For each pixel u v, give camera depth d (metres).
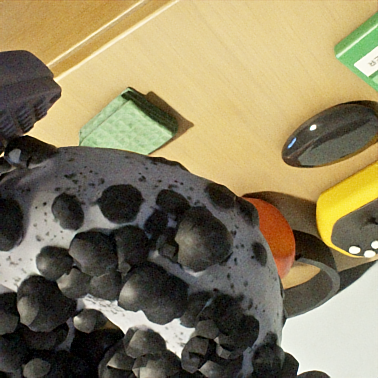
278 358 0.109
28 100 0.096
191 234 0.096
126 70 0.444
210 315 0.100
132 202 0.100
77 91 0.462
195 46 0.426
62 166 0.106
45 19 0.549
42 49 0.505
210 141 0.501
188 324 0.102
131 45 0.426
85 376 0.116
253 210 0.113
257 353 0.107
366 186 0.500
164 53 0.431
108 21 0.445
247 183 0.543
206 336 0.101
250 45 0.424
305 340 0.672
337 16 0.403
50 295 0.101
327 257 0.582
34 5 0.601
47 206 0.100
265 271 0.111
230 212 0.110
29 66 0.103
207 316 0.100
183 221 0.097
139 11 0.424
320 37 0.417
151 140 0.478
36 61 0.108
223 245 0.096
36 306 0.100
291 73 0.442
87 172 0.104
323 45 0.422
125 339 0.108
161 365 0.105
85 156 0.109
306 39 0.418
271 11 0.401
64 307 0.103
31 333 0.105
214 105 0.469
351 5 0.396
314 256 0.561
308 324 0.681
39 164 0.108
